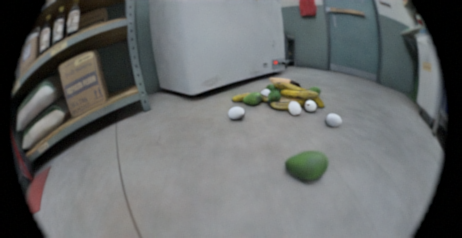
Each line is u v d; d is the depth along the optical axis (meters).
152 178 0.263
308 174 0.203
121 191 0.218
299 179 0.231
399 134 0.232
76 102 0.372
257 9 0.781
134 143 0.396
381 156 0.202
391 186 0.117
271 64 1.090
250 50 0.860
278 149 0.321
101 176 0.248
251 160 0.300
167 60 0.735
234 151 0.334
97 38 0.438
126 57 0.819
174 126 0.482
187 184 0.250
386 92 0.724
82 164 0.278
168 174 0.275
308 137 0.346
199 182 0.254
